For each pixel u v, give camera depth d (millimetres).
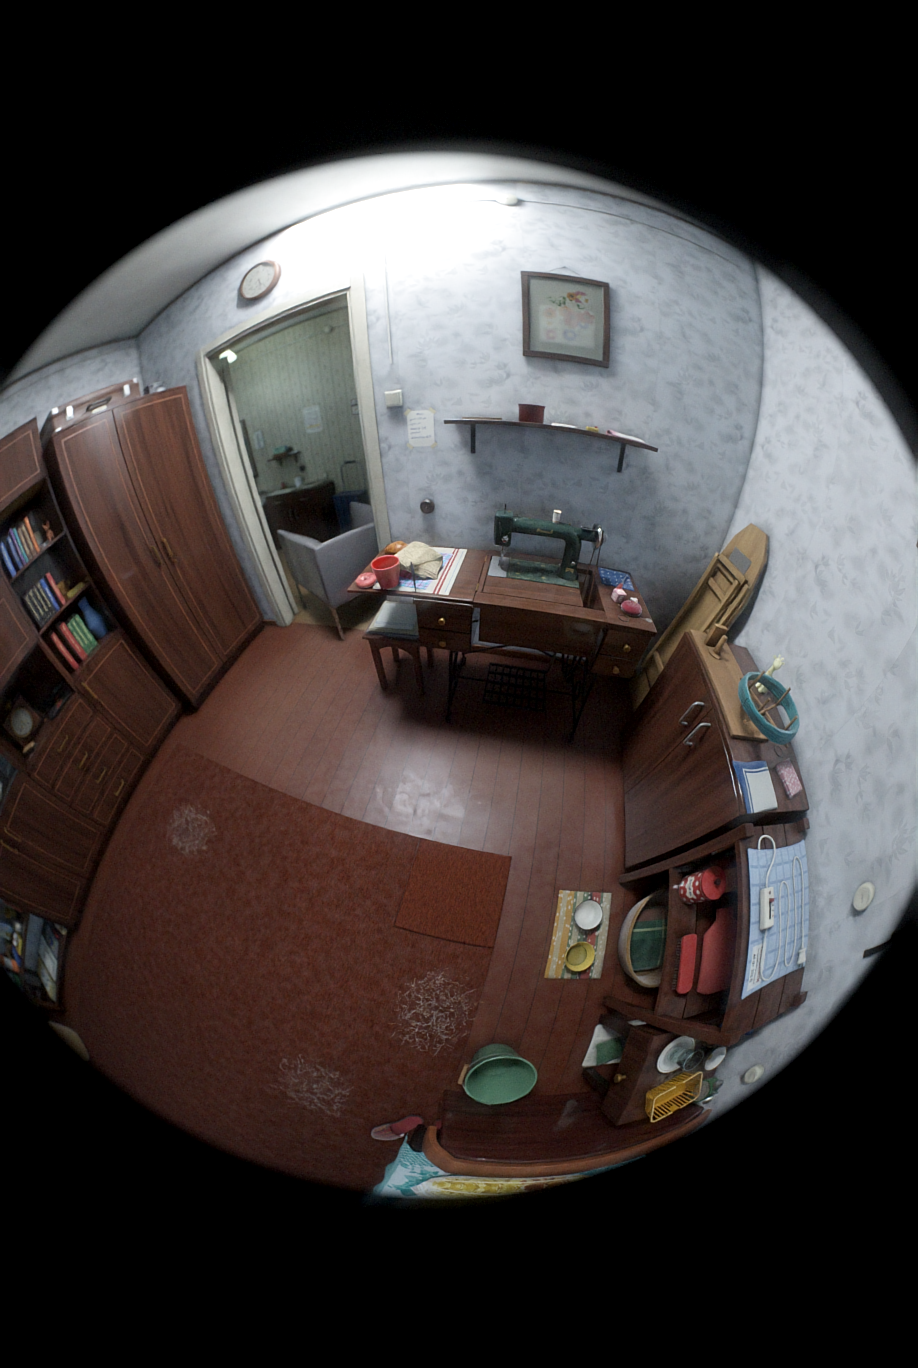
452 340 743
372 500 1381
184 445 1069
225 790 1332
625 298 394
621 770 1343
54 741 713
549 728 1548
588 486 1079
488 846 1164
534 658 1874
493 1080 424
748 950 250
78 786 837
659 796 899
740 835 448
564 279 409
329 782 1390
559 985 725
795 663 575
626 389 713
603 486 1056
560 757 1428
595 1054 450
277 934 879
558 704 1650
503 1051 495
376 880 1074
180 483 1161
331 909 980
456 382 886
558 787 1322
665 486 946
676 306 315
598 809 1225
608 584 1110
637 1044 309
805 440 301
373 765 1451
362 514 2051
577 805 1251
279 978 740
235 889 990
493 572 1171
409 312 658
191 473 1205
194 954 723
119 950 566
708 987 339
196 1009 515
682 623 1249
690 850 628
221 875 1025
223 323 605
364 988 755
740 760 552
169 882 942
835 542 329
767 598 724
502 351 745
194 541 1405
